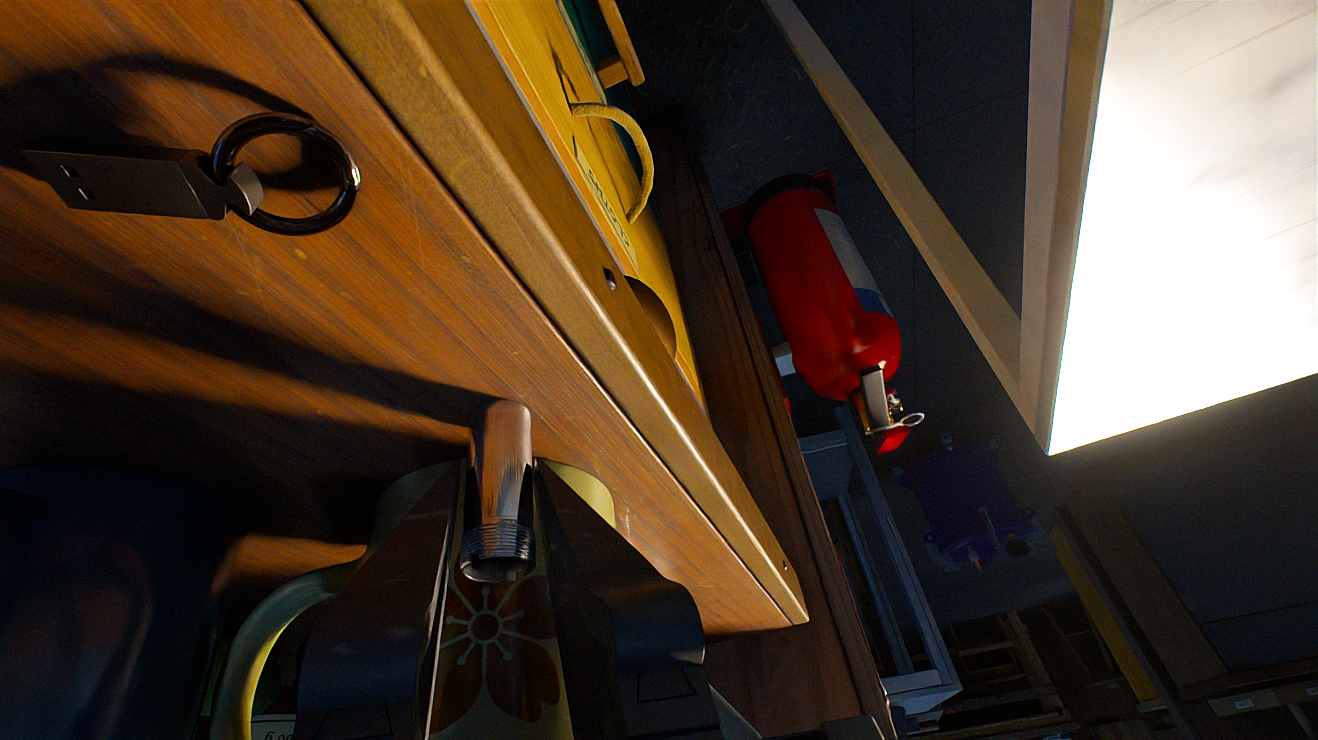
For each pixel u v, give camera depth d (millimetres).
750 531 300
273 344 153
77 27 93
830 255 725
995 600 4462
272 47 98
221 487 205
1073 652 4584
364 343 157
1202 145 194
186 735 176
